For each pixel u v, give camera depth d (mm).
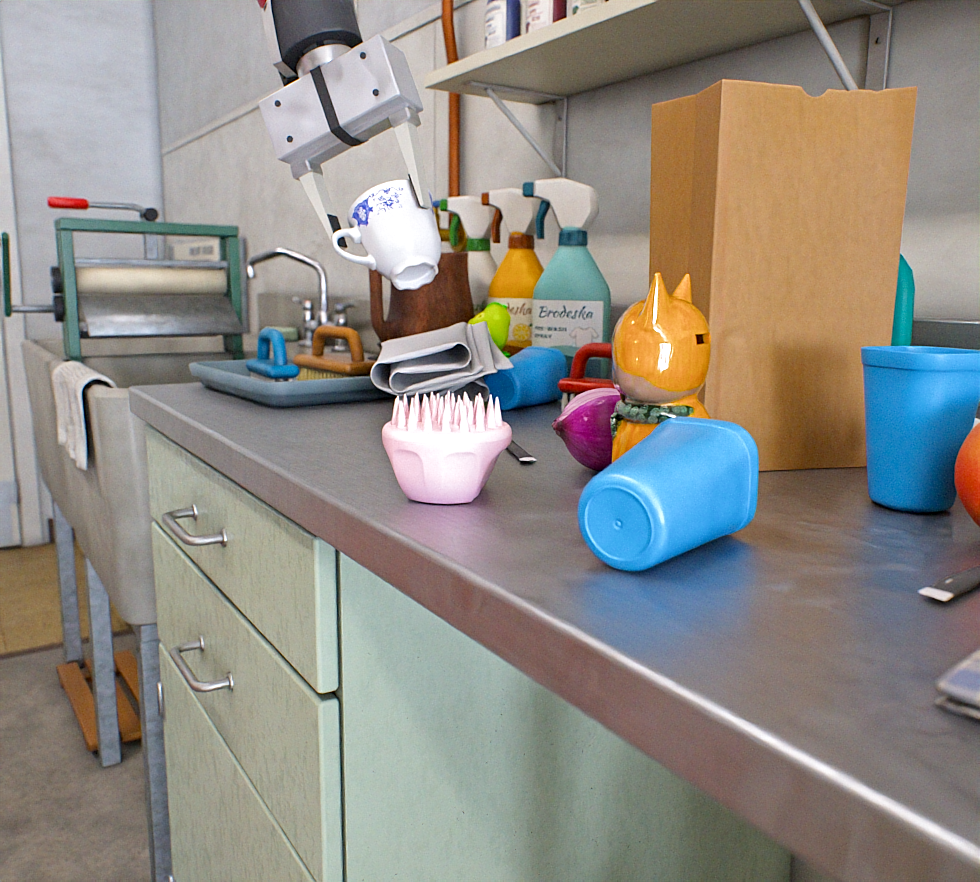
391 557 485
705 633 346
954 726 275
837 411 658
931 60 828
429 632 698
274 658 739
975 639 344
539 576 411
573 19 954
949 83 815
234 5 2520
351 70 777
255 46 2401
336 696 675
